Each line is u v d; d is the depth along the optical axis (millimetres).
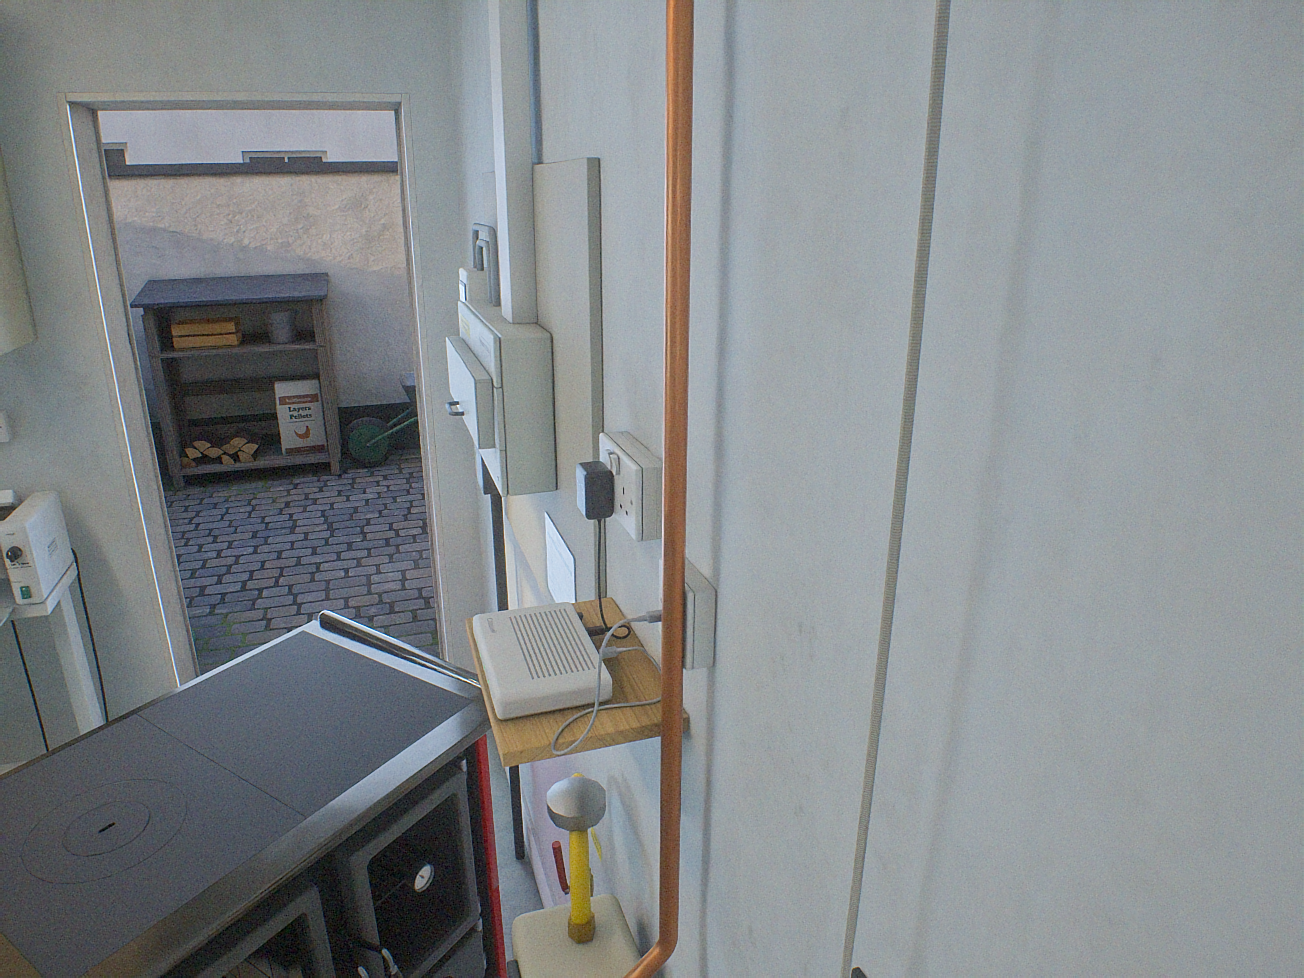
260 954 1335
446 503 2728
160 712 1491
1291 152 262
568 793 1159
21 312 2107
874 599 535
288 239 5361
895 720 525
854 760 579
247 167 5130
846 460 551
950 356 440
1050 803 400
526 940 1120
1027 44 364
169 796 1280
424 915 1591
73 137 2106
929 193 368
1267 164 270
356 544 4397
